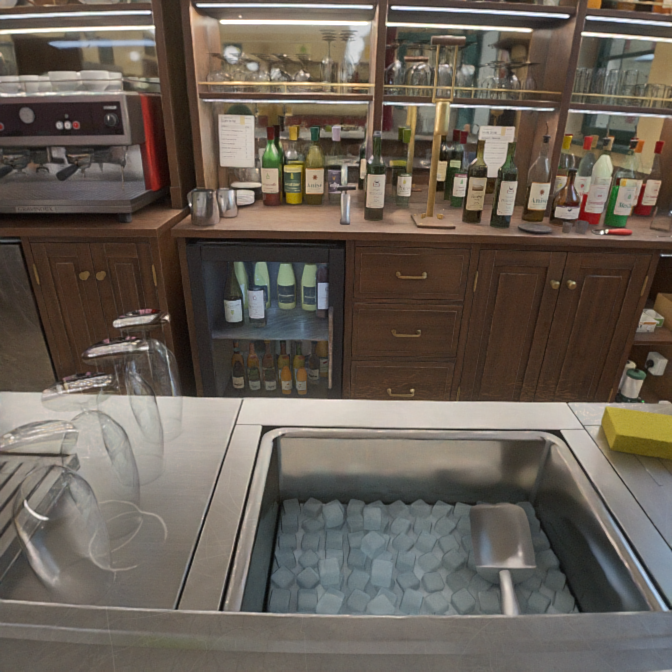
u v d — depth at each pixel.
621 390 2.135
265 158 1.937
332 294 1.763
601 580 0.529
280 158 1.961
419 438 0.679
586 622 0.222
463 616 0.226
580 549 0.580
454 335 1.853
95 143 1.634
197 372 1.932
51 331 1.853
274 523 0.673
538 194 1.776
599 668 0.206
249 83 1.756
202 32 1.786
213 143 2.008
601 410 0.739
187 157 1.995
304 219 1.805
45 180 1.828
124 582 0.457
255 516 0.540
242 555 0.491
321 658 0.211
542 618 0.225
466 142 1.954
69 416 0.699
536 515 0.715
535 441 0.679
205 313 1.799
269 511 0.618
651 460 0.633
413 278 1.707
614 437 0.644
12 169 1.678
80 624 0.217
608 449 0.654
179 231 1.652
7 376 1.936
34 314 1.810
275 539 0.687
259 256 1.700
